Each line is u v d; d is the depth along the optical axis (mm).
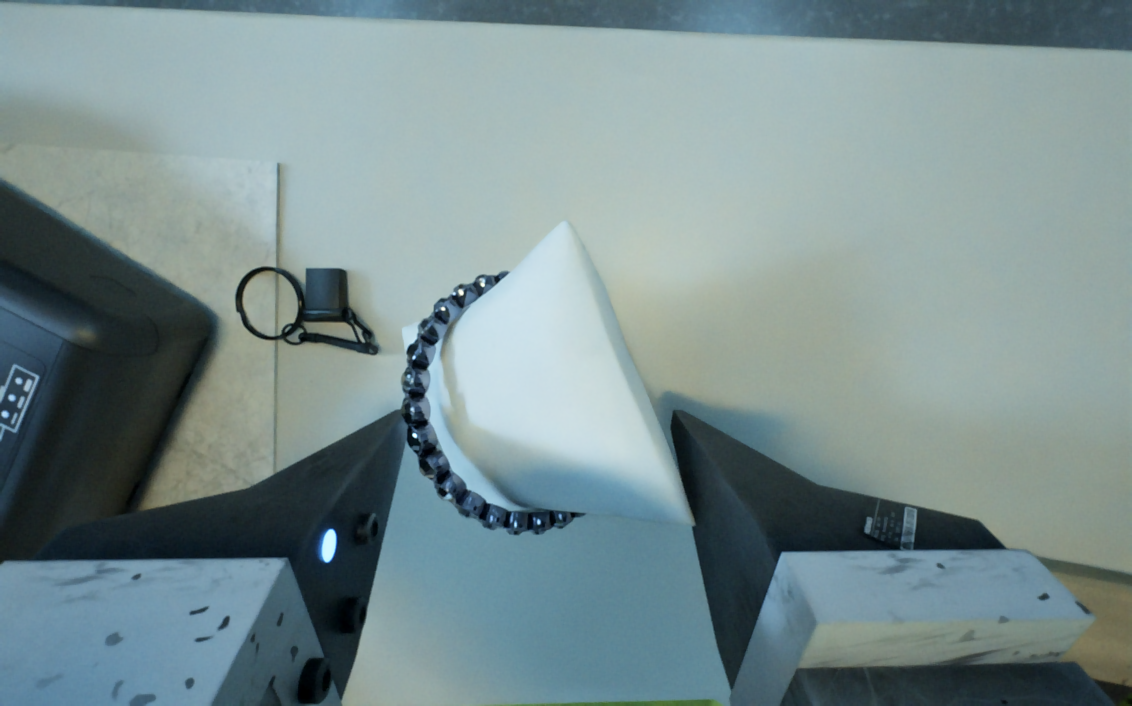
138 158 174
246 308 177
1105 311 152
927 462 162
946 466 162
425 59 162
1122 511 159
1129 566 160
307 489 89
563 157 162
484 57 160
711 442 113
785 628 72
